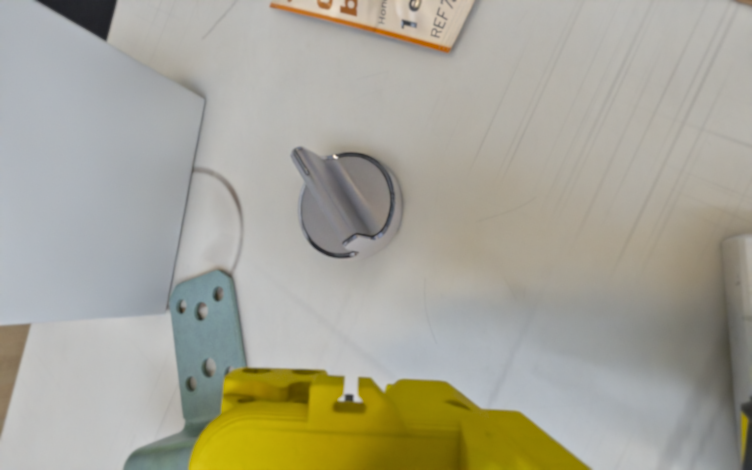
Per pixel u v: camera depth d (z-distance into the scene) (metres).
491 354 0.178
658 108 0.165
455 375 0.183
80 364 0.287
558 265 0.172
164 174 0.247
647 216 0.161
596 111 0.174
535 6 0.190
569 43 0.182
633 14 0.173
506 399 0.173
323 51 0.237
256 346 0.229
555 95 0.182
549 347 0.169
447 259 0.191
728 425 0.143
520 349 0.174
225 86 0.266
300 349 0.217
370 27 0.216
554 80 0.183
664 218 0.159
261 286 0.233
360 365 0.202
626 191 0.165
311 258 0.222
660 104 0.165
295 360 0.217
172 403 0.248
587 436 0.160
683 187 0.158
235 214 0.248
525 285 0.176
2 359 1.137
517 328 0.175
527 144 0.184
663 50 0.167
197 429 0.222
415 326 0.193
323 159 0.206
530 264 0.176
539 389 0.169
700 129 0.158
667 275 0.156
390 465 0.059
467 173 0.193
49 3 1.043
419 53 0.212
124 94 0.219
